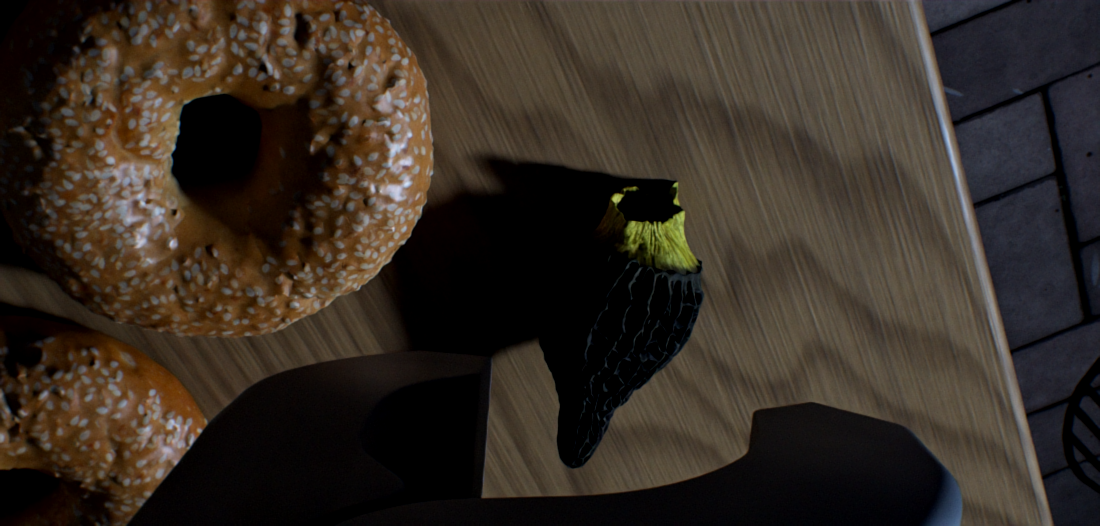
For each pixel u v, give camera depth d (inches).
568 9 12.83
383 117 12.02
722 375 15.46
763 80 13.55
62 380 13.07
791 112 13.79
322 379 7.48
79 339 13.35
